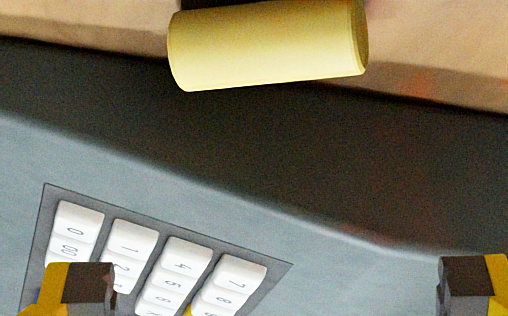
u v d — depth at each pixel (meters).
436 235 0.405
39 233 0.467
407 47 0.394
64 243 0.450
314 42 0.349
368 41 0.370
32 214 0.451
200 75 0.363
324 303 0.460
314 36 0.349
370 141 0.414
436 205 0.410
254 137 0.403
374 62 0.405
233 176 0.394
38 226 0.460
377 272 0.420
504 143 0.428
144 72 0.402
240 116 0.404
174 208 0.411
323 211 0.398
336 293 0.447
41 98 0.388
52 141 0.388
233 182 0.393
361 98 0.421
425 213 0.407
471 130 0.427
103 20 0.386
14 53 0.392
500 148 0.427
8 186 0.431
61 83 0.392
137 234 0.431
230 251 0.433
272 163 0.400
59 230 0.438
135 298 0.511
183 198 0.401
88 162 0.394
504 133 0.430
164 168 0.390
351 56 0.349
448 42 0.390
